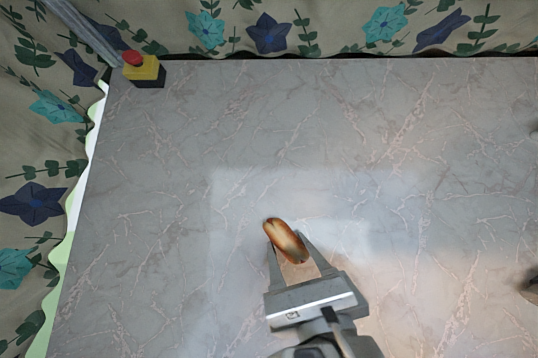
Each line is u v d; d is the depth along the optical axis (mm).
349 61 484
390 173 412
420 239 379
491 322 343
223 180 414
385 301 354
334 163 420
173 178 417
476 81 465
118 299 361
